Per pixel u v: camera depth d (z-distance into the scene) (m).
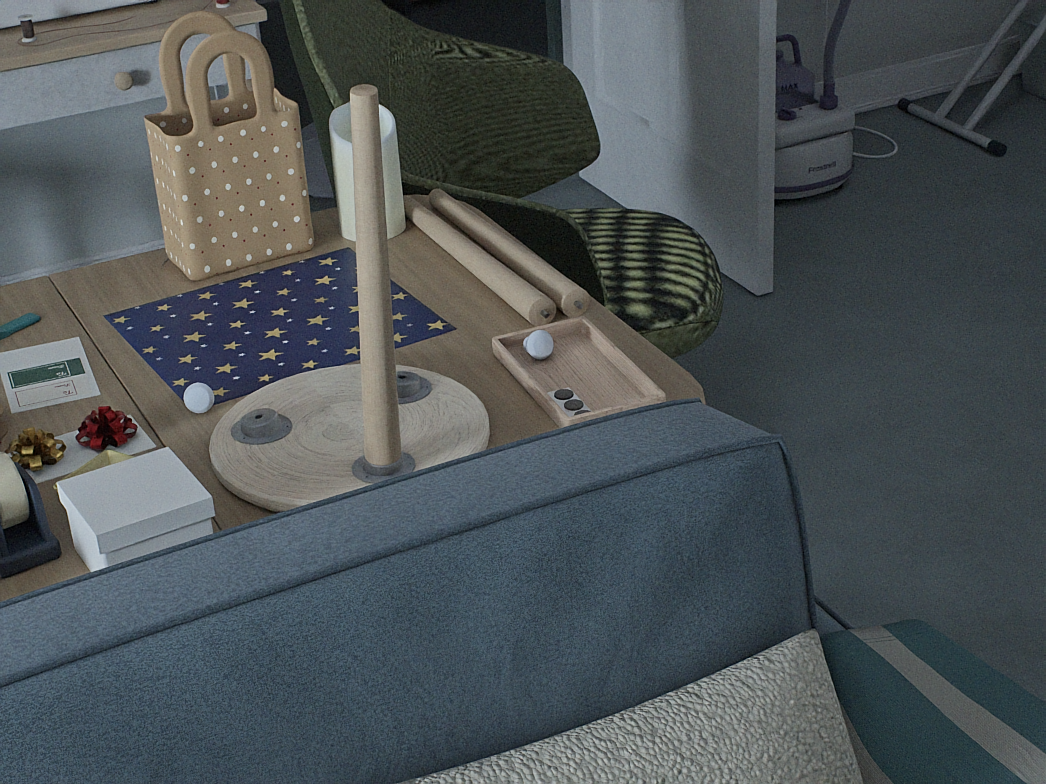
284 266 2.420
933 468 3.297
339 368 2.111
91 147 3.967
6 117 3.294
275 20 5.819
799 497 1.582
